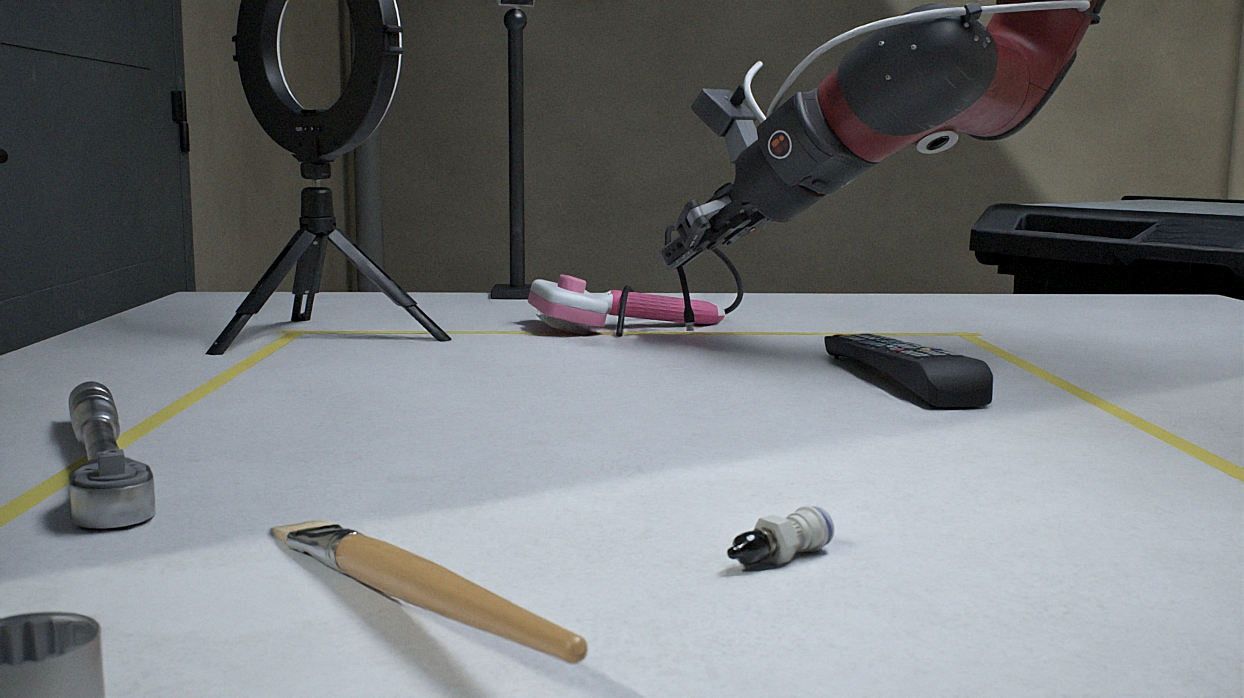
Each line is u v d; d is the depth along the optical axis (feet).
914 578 1.713
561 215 12.844
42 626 1.143
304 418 2.681
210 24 7.539
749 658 1.442
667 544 1.852
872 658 1.445
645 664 1.424
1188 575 1.732
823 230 12.974
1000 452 2.423
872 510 2.032
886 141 3.224
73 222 5.426
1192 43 12.800
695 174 12.827
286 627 1.525
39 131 5.085
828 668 1.416
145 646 1.465
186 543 1.842
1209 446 2.483
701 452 2.408
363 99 3.525
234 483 2.167
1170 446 2.481
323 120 3.636
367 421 2.656
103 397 2.478
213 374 3.182
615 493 2.121
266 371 3.228
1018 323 4.199
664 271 12.981
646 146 12.761
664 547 1.838
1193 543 1.873
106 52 5.777
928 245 13.042
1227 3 12.746
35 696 1.046
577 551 1.817
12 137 4.844
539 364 3.357
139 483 1.914
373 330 3.946
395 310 4.421
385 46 3.454
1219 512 2.033
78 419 2.349
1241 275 5.651
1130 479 2.232
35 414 2.703
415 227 12.808
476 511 2.012
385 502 2.059
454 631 1.516
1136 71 12.825
